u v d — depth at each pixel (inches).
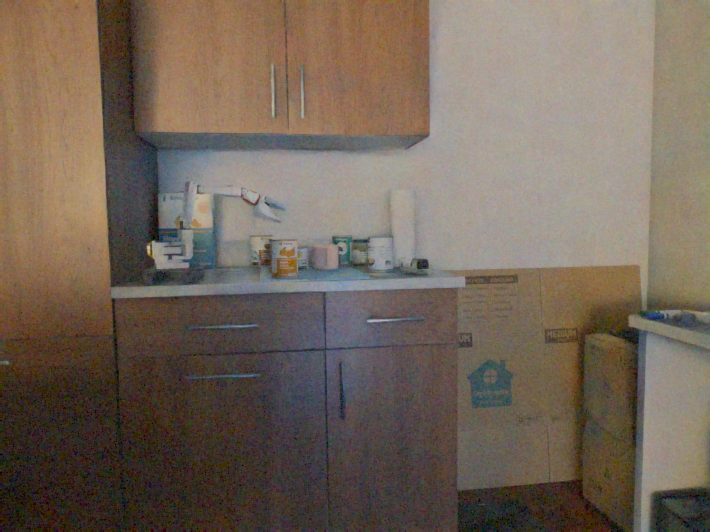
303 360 59.64
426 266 68.25
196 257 76.46
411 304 61.04
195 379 56.30
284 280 58.34
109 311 56.12
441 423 62.68
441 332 61.84
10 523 56.21
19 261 54.43
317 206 82.85
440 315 61.67
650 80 89.70
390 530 62.72
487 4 84.52
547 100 87.22
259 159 81.00
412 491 62.77
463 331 84.97
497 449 84.73
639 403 64.60
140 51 65.19
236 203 80.97
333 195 83.10
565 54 87.10
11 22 52.69
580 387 87.39
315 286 58.15
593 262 90.62
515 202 87.70
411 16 69.86
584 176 89.20
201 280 60.74
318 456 60.73
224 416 58.77
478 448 84.28
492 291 86.05
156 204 77.46
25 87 53.31
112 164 57.24
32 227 54.38
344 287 58.64
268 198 67.54
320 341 59.77
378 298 60.41
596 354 76.86
